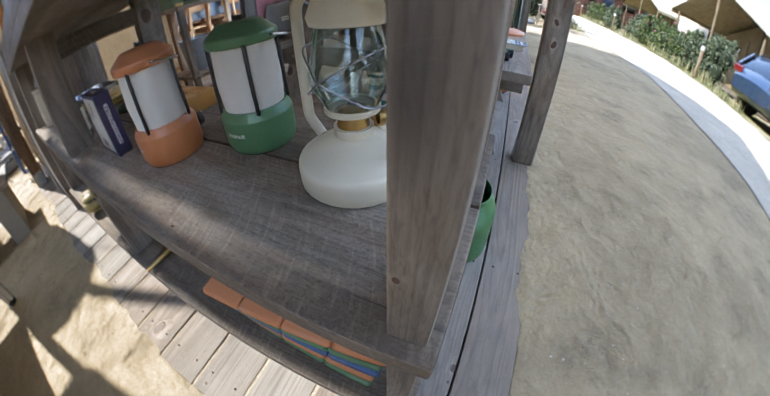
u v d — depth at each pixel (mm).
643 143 1465
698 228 897
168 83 324
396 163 100
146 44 283
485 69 68
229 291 485
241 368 592
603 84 2385
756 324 492
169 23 1748
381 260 252
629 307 680
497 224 952
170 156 363
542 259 835
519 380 571
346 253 258
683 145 1512
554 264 818
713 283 678
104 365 526
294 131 413
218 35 279
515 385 562
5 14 170
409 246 125
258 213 297
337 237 272
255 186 331
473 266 826
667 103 2273
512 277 791
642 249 843
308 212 298
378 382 452
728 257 749
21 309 563
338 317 211
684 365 500
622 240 882
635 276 761
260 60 316
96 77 848
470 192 96
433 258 124
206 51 295
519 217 975
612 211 996
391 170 102
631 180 1158
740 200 1040
